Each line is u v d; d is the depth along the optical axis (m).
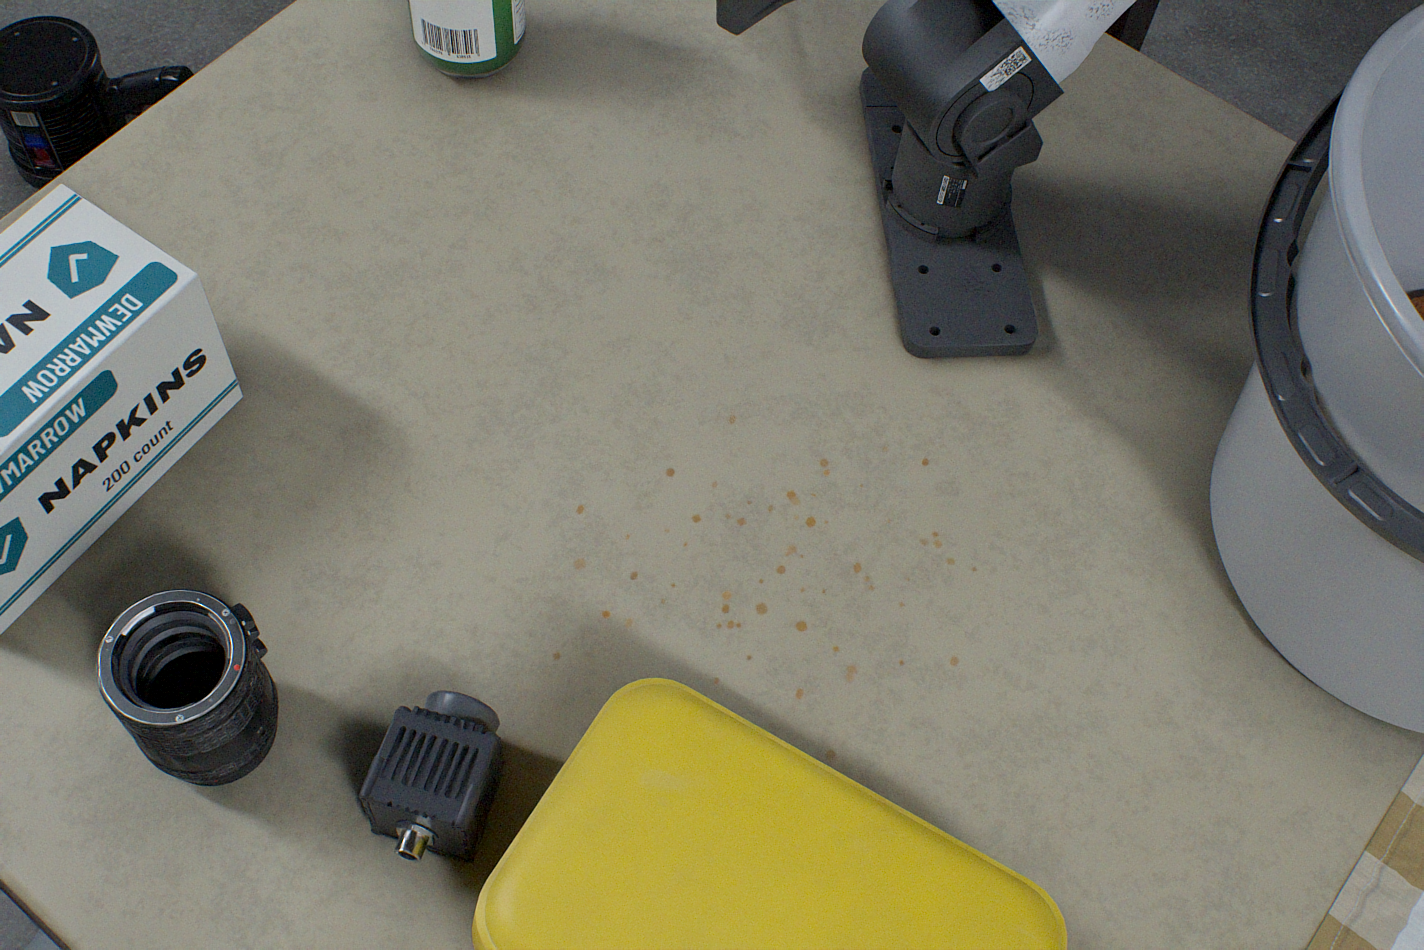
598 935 0.564
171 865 0.641
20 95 1.630
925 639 0.713
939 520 0.745
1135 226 0.845
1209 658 0.715
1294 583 0.667
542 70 0.879
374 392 0.764
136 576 0.707
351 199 0.824
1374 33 2.012
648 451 0.755
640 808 0.589
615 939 0.563
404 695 0.685
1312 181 0.639
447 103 0.863
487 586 0.714
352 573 0.714
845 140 0.864
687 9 0.910
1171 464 0.768
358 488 0.736
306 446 0.746
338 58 0.876
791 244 0.825
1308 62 1.976
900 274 0.804
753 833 0.586
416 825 0.622
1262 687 0.709
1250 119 0.891
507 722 0.682
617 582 0.719
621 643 0.704
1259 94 1.940
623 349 0.785
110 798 0.654
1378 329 0.541
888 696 0.698
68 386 0.639
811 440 0.764
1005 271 0.809
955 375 0.788
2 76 1.642
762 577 0.724
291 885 0.640
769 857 0.582
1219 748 0.693
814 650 0.707
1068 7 0.689
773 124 0.867
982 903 0.577
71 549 0.700
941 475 0.757
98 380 0.651
